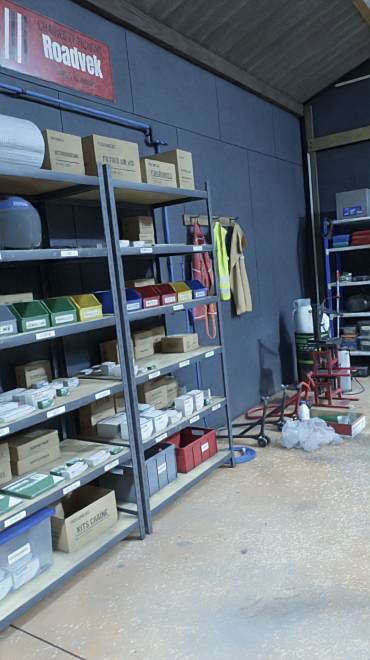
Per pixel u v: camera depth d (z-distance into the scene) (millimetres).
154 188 2853
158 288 3155
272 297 5406
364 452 3597
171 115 3904
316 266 6259
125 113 3455
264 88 5166
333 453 3636
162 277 3780
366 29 4997
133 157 2850
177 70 3980
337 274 5724
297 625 1968
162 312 2900
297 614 2029
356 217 5649
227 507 2987
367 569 2270
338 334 5718
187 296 3198
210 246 3350
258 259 5136
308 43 4818
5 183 2372
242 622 2016
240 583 2263
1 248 2228
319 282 6283
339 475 3264
